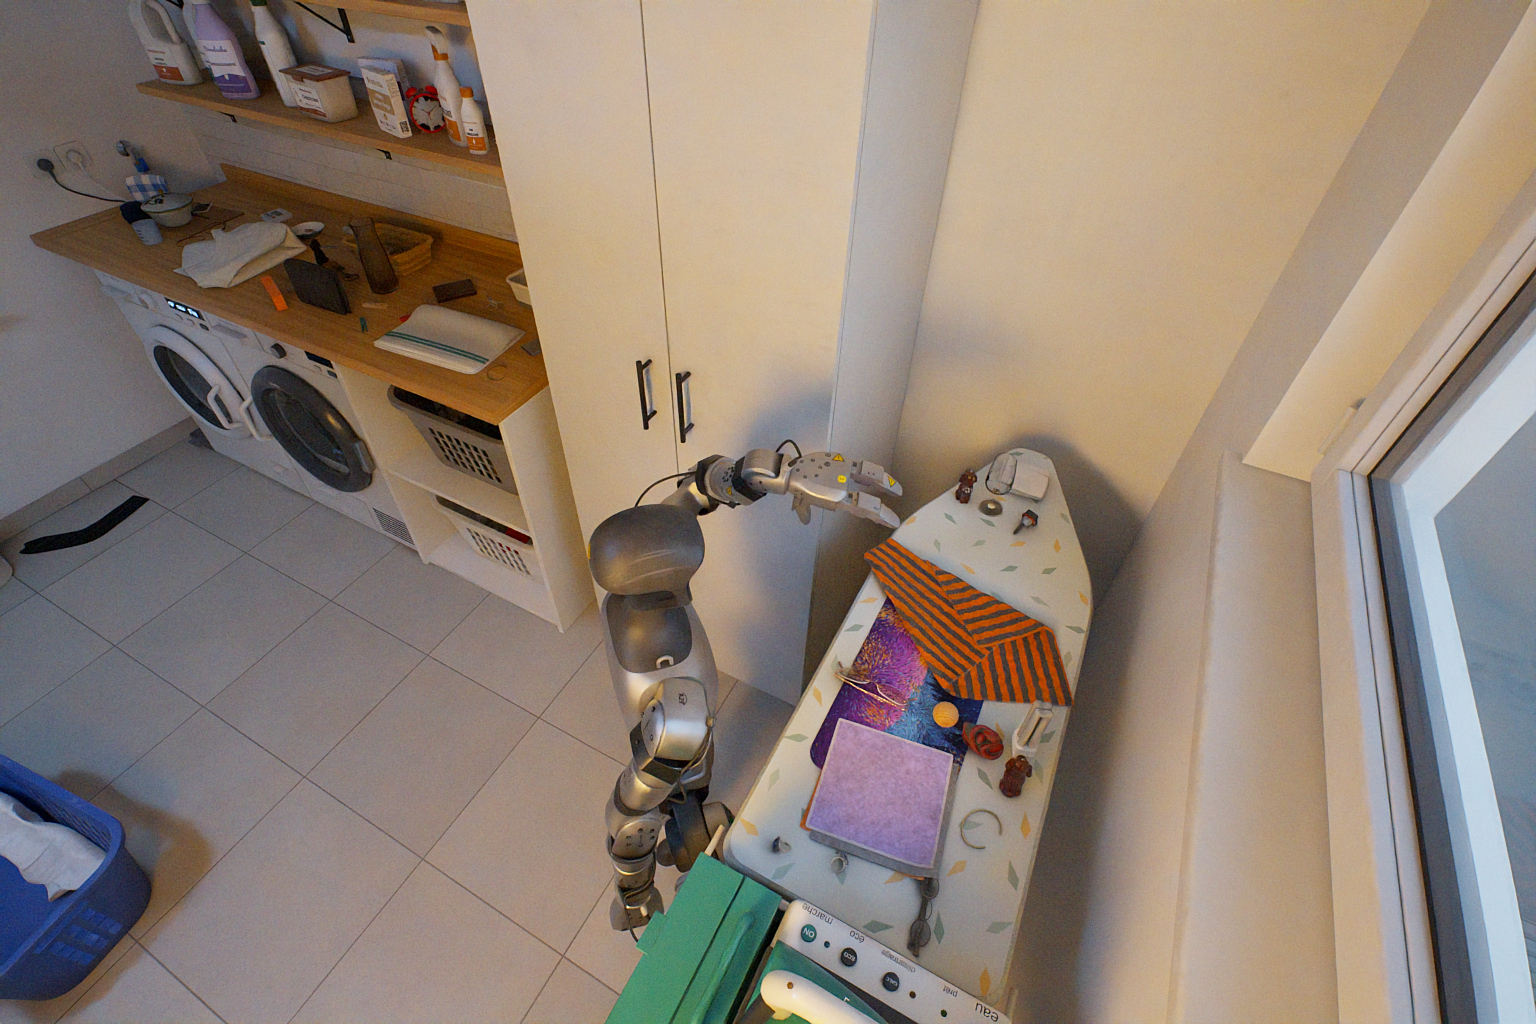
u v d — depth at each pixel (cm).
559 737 206.2
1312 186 122.5
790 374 131.3
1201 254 136.6
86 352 262.0
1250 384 124.4
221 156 269.1
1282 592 93.2
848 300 119.3
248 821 188.1
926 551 141.3
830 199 106.9
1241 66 117.4
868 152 104.4
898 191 123.7
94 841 178.2
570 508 211.5
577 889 177.0
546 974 164.0
